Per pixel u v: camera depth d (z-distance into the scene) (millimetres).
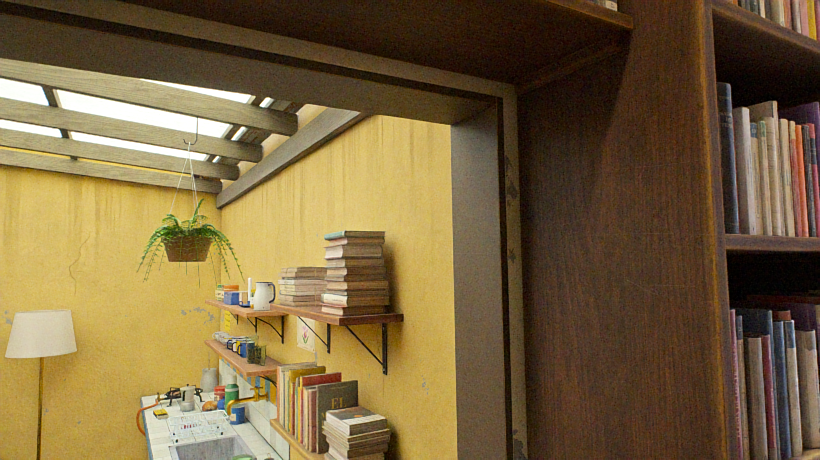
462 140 1125
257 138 3079
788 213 835
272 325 2810
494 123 1030
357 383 1724
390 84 909
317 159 2224
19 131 3032
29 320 3319
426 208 1425
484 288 1046
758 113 859
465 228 1108
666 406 751
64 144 3138
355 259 1511
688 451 721
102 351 3817
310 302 1917
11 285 3578
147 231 4019
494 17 765
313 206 2257
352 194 1881
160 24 730
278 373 2020
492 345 1020
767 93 1122
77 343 3744
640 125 798
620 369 821
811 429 830
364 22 774
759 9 836
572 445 903
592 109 880
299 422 1759
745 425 749
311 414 1665
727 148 756
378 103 1005
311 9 733
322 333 2124
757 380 756
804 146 876
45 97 2431
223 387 3603
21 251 3619
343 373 1920
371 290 1513
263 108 2373
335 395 1683
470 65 944
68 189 3782
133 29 711
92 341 3790
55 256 3715
